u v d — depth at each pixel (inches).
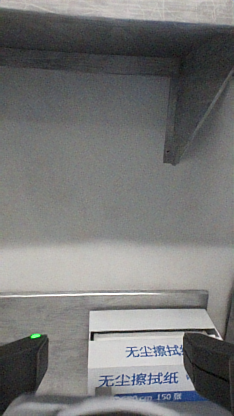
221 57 11.38
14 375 5.00
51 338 21.67
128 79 17.35
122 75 17.26
